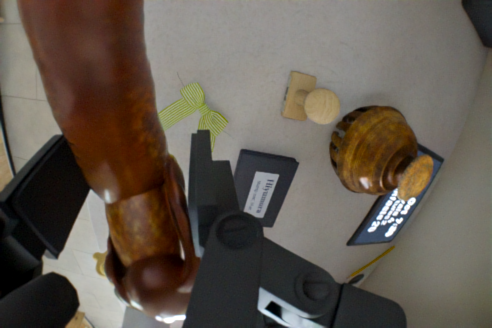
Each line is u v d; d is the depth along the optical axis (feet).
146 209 0.220
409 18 0.632
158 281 0.175
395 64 0.723
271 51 0.630
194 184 0.166
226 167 0.226
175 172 0.256
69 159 0.201
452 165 1.093
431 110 0.879
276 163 0.762
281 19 0.586
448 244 0.997
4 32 1.651
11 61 1.895
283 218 0.976
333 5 0.583
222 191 0.194
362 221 1.131
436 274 1.011
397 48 0.690
